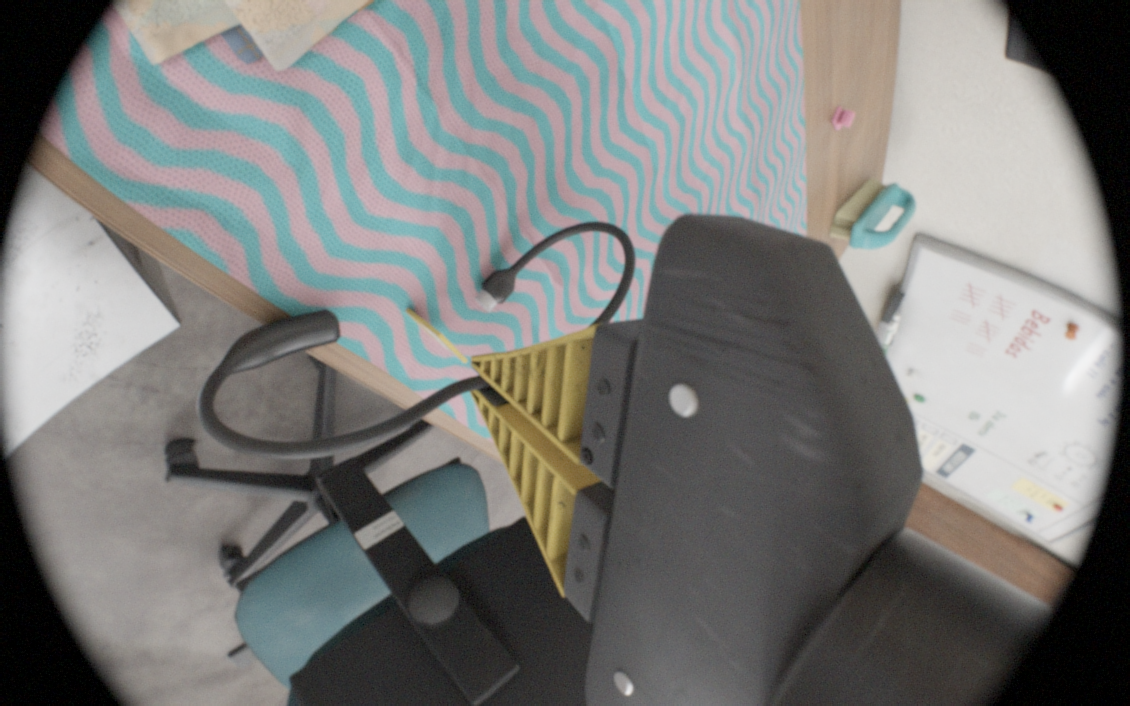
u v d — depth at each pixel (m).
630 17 0.240
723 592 0.086
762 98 0.365
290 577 0.665
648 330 0.093
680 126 0.309
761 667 0.080
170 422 0.845
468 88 0.199
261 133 0.154
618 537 0.109
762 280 0.074
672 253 0.087
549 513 0.154
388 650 0.539
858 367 0.074
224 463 0.958
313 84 0.158
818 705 0.062
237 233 0.162
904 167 0.716
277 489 0.937
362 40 0.162
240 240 0.164
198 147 0.142
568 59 0.227
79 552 0.794
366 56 0.165
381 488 1.311
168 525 0.919
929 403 1.166
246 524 1.056
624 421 0.113
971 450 1.190
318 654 0.545
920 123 0.636
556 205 0.264
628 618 0.110
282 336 0.178
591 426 0.120
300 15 0.135
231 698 1.239
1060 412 0.832
